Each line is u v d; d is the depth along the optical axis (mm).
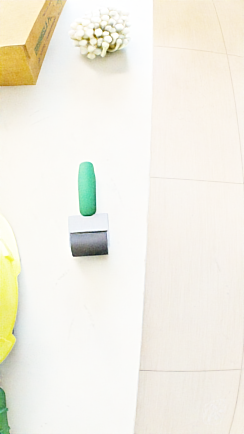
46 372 466
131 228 530
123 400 451
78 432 434
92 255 500
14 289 466
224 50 1661
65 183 555
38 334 484
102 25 578
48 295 502
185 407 1152
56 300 500
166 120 1522
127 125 584
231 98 1556
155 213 1392
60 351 476
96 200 545
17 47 510
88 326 487
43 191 552
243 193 1407
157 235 1365
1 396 430
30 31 515
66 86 616
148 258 1338
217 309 1268
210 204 1396
